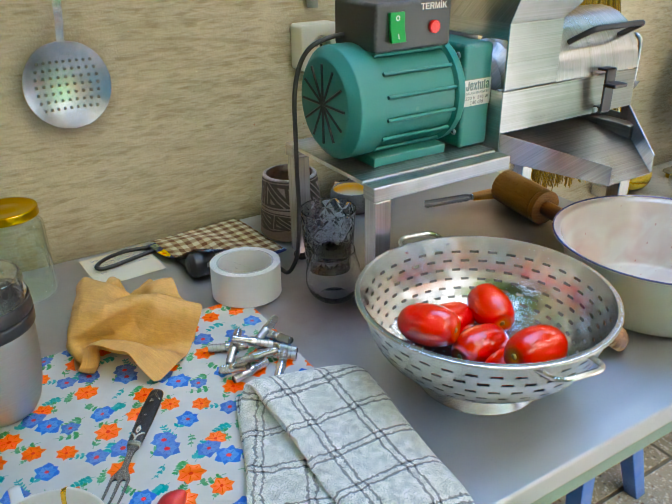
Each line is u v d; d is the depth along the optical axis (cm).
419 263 86.3
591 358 63.8
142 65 104.5
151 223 115.2
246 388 71.5
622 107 109.1
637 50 104.6
